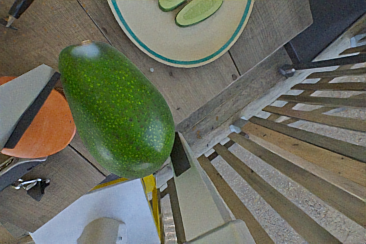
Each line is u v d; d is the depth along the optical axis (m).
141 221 0.602
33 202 0.298
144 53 0.266
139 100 0.068
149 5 0.244
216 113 1.153
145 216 0.600
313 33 0.924
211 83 0.305
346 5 0.917
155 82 0.283
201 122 1.148
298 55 0.937
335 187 0.540
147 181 0.941
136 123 0.067
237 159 0.889
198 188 0.084
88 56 0.063
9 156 0.268
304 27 0.313
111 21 0.244
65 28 0.235
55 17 0.230
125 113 0.065
